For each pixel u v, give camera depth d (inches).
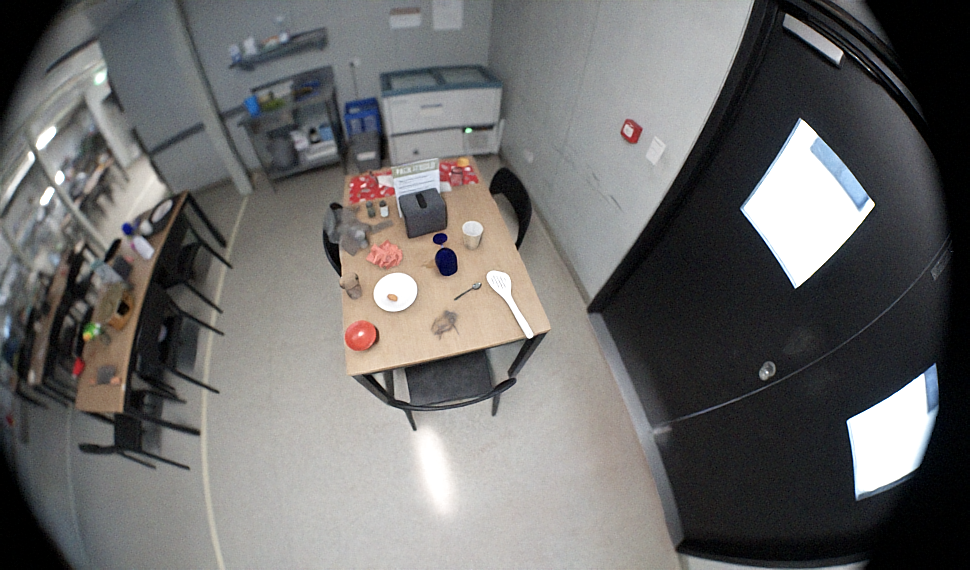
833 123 10.92
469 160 66.75
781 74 15.52
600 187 61.51
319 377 65.39
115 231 96.12
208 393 59.11
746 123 24.86
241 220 95.41
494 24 85.16
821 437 15.69
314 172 110.96
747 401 31.91
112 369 31.48
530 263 86.54
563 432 60.21
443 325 43.09
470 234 51.45
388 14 76.93
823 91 10.31
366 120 99.26
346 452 56.16
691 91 30.28
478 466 56.12
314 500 49.05
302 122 103.11
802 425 19.92
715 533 32.38
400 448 57.66
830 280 16.94
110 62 31.26
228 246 87.95
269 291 78.22
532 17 62.17
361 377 41.04
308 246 88.10
